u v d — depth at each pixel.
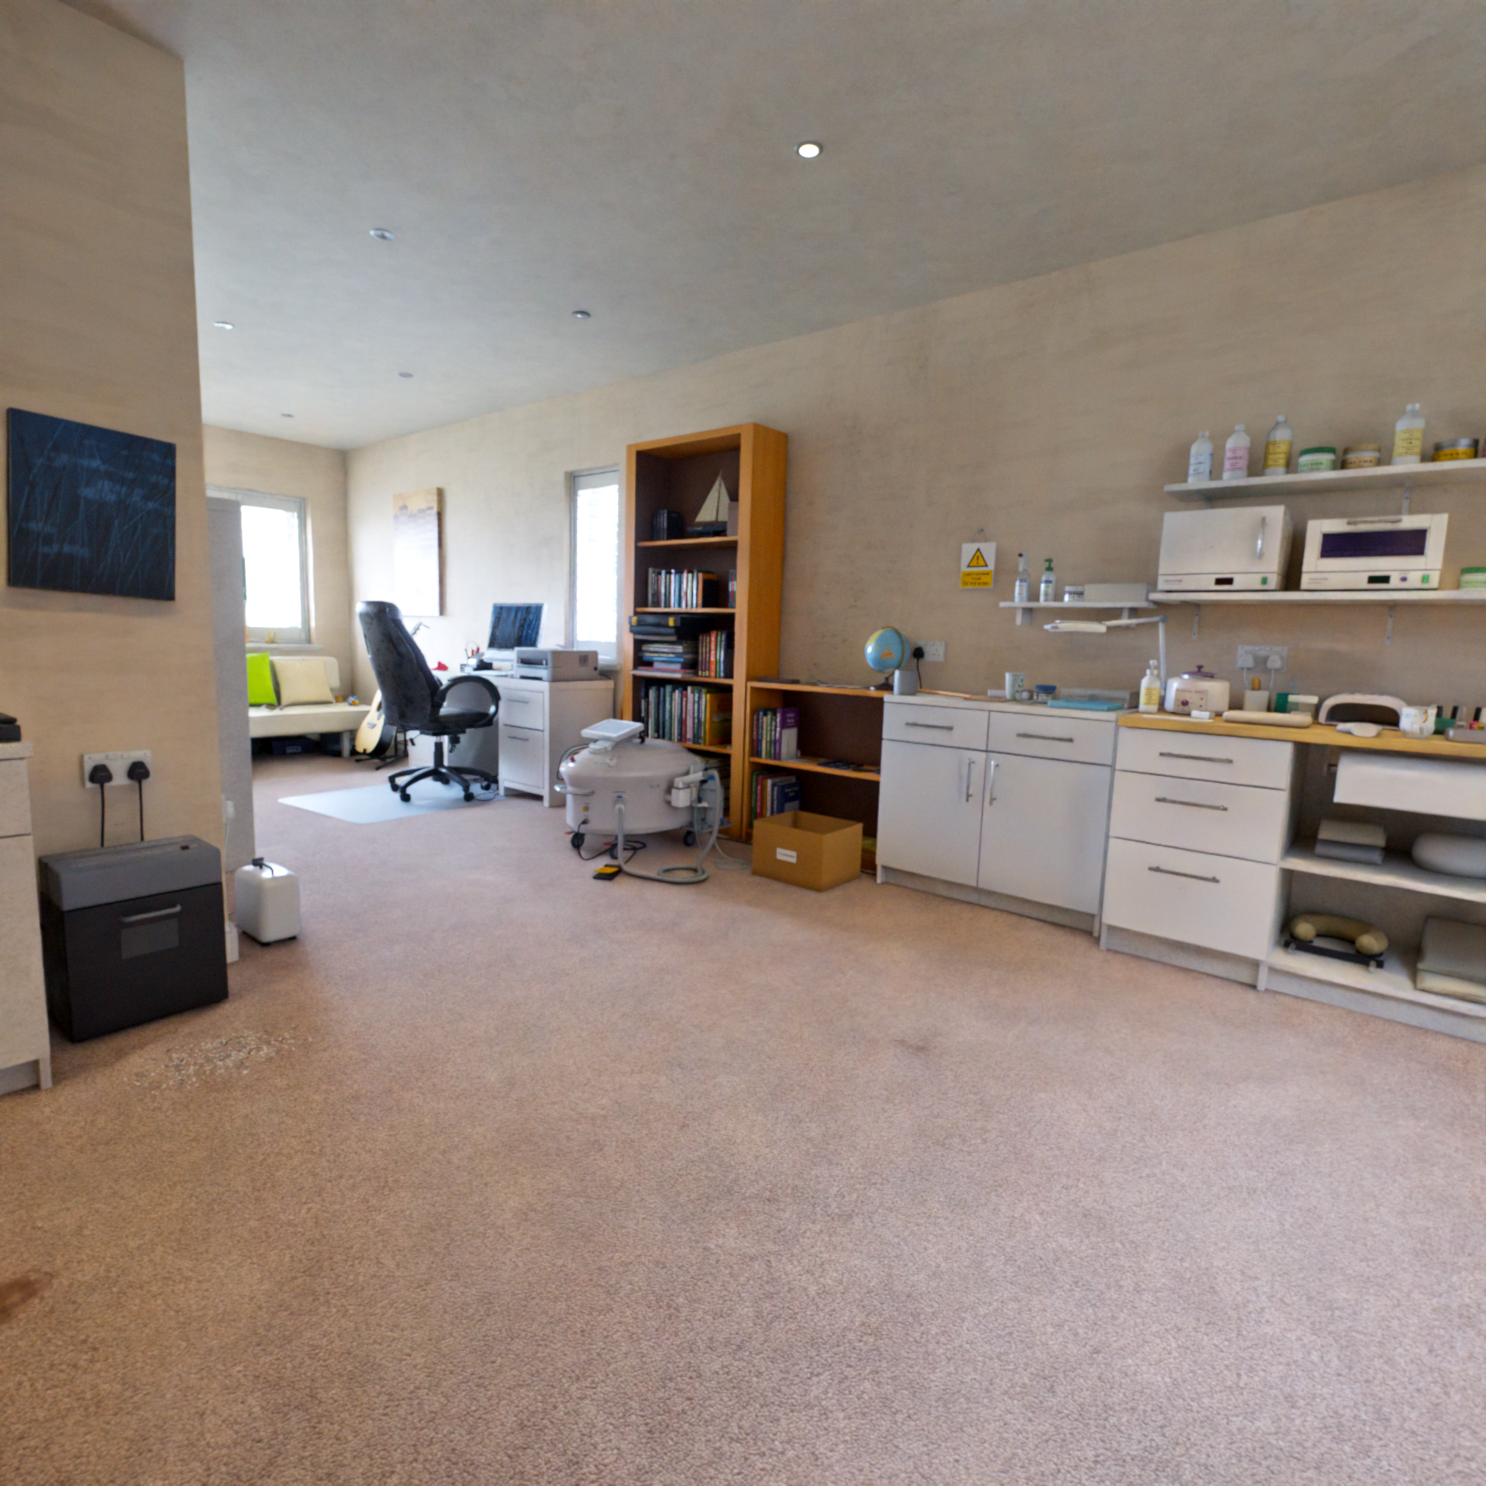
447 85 2.225
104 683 2.172
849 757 3.976
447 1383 1.118
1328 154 2.410
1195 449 2.821
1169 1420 1.097
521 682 4.812
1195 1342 1.222
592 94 2.244
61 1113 1.695
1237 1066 2.036
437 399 5.326
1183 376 2.971
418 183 2.724
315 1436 1.040
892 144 2.428
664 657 4.382
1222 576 2.675
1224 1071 2.010
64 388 2.047
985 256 3.114
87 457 2.067
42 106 1.961
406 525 6.384
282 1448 1.023
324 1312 1.227
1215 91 2.153
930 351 3.578
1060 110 2.249
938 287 3.401
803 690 3.787
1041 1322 1.249
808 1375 1.147
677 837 4.137
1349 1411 1.119
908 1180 1.568
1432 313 2.530
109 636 2.170
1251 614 2.895
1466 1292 1.335
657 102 2.269
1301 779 2.699
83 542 2.076
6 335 1.955
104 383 2.106
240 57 2.140
